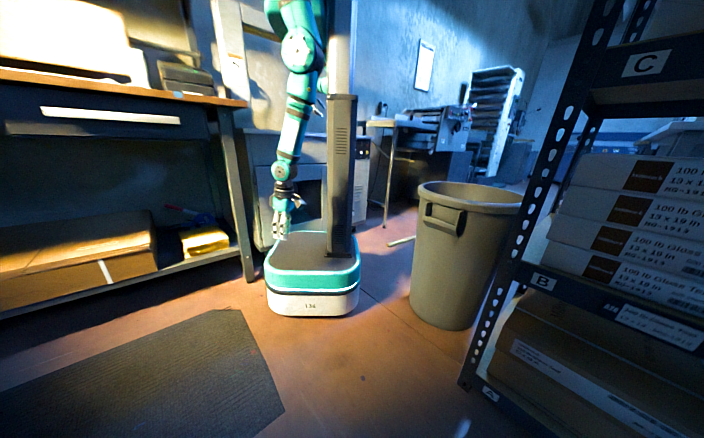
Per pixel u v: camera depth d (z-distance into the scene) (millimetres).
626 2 3167
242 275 1262
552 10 4440
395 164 2782
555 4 4441
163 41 1184
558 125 424
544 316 653
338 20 686
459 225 737
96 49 917
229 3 1036
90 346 814
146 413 624
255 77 1509
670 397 452
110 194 1239
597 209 421
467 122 2296
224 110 875
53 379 697
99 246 845
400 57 2280
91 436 573
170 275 1233
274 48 1527
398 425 629
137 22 1107
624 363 520
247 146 1090
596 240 430
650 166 365
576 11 5416
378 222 2168
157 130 766
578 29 6003
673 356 543
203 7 1241
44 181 1079
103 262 818
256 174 1144
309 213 1883
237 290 1139
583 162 422
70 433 577
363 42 1952
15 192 1035
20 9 785
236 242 1217
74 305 996
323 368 774
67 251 802
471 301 878
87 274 801
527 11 3762
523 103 5071
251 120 1252
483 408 679
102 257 811
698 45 305
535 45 4449
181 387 692
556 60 4830
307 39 522
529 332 594
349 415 646
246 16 1091
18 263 720
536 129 5327
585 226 438
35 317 925
